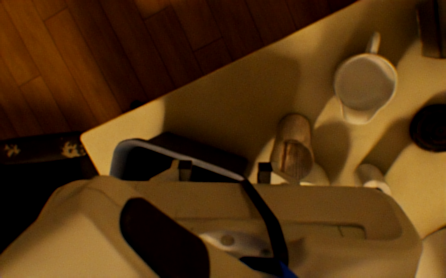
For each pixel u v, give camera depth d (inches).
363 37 21.73
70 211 3.55
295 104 23.52
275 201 8.11
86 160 38.61
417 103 22.18
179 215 7.51
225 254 4.58
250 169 25.33
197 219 7.49
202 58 53.10
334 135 23.61
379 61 20.97
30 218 32.96
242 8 50.21
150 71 55.11
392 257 6.27
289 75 23.09
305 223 7.59
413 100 22.17
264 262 5.05
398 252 6.32
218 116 24.71
